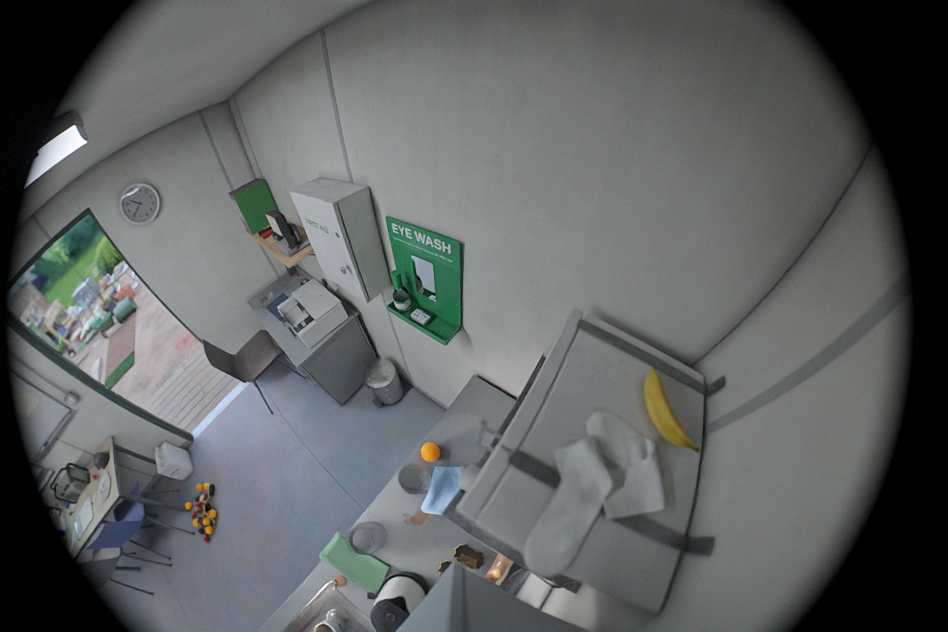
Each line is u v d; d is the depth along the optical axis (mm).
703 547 176
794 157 141
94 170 432
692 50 155
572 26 222
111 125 249
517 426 356
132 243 797
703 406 347
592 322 485
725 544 151
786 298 220
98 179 473
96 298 3104
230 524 1177
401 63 403
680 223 329
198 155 951
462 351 1121
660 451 308
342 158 734
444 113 451
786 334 205
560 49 258
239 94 806
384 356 2030
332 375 1679
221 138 1021
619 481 286
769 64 96
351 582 585
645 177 324
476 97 392
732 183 232
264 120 841
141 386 1802
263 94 711
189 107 633
